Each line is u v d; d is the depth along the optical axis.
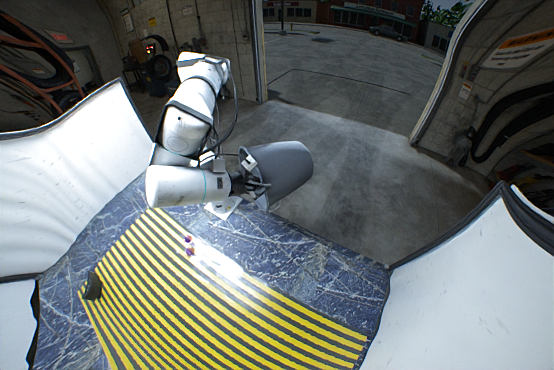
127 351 0.497
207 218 1.005
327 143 2.718
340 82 4.595
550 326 0.176
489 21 1.154
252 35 2.648
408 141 2.775
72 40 3.147
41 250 0.655
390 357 0.390
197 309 0.691
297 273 0.802
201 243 0.903
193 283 0.767
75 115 0.686
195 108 0.333
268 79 4.736
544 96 1.184
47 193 0.632
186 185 0.370
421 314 0.409
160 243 0.896
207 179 0.411
